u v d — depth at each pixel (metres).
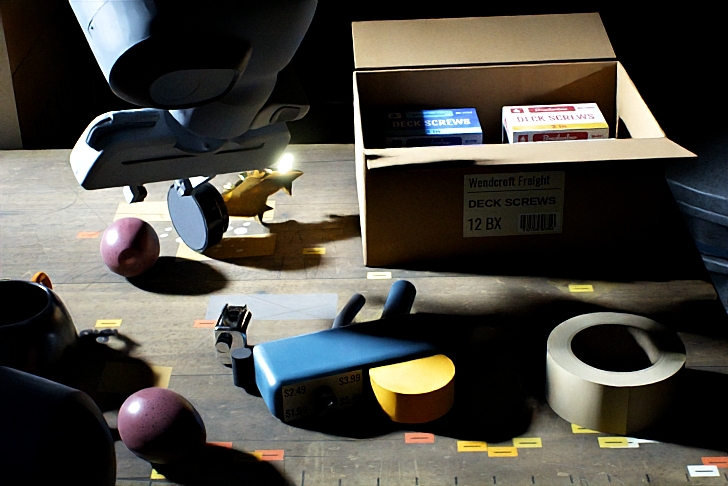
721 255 1.699
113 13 0.981
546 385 1.114
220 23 0.993
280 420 1.101
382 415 1.092
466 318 1.238
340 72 3.764
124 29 0.975
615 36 2.788
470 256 1.330
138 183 1.185
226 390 1.142
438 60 1.473
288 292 1.289
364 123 1.488
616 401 1.056
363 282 1.303
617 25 2.776
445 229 1.313
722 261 1.709
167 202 1.372
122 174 1.159
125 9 0.978
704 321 1.223
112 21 0.981
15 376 0.680
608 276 1.301
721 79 1.940
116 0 0.982
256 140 1.186
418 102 1.478
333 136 3.407
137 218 1.316
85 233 1.411
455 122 1.426
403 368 1.101
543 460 1.044
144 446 1.022
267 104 1.123
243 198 1.381
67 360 1.159
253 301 1.276
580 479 1.022
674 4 2.901
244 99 1.087
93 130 1.105
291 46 1.049
